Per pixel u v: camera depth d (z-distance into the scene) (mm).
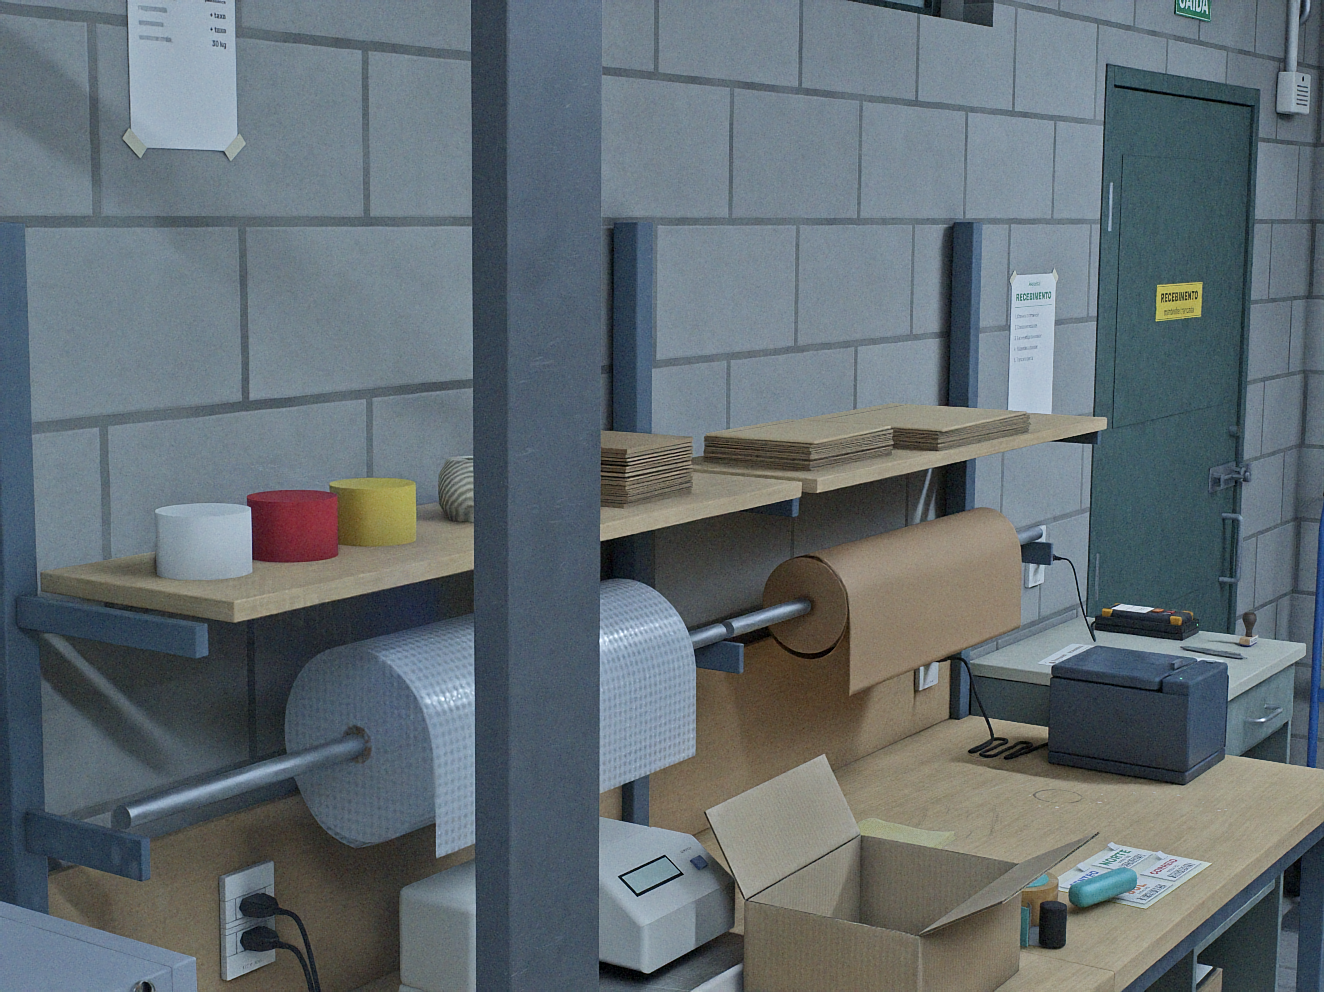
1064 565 4229
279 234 2263
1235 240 4969
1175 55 4522
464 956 2247
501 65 1254
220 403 2210
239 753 2277
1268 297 5214
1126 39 4276
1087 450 4283
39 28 1971
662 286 2904
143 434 2123
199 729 2224
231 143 2189
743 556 3151
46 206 1996
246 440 2247
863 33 3332
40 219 1991
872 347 3447
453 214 2509
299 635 2342
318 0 2284
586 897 1395
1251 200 5026
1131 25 4293
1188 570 4886
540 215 1290
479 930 1341
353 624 2418
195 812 2229
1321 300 5466
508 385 1278
